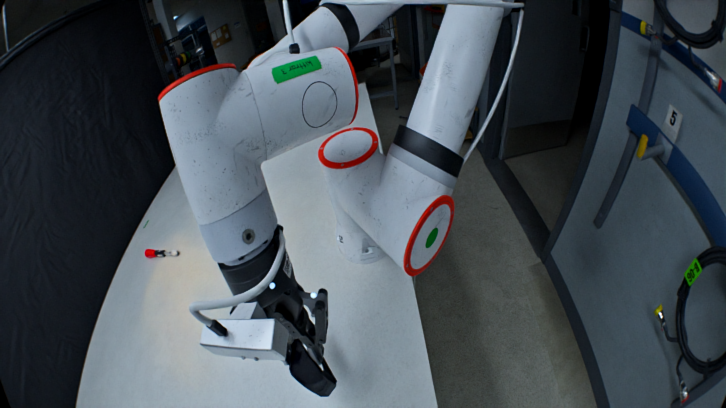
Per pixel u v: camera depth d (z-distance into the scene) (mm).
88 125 500
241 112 163
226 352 168
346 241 494
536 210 1416
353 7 285
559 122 1639
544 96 1494
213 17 6286
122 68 684
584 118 2086
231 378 361
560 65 1332
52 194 301
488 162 1845
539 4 1079
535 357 842
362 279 481
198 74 136
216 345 161
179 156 148
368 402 319
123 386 304
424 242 320
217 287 519
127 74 727
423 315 1154
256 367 377
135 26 726
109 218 626
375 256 496
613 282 584
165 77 1024
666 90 247
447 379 911
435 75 295
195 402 319
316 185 722
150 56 894
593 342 667
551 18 1125
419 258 330
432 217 306
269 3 2561
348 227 469
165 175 1055
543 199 1465
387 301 438
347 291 468
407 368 347
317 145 889
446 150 292
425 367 342
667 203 305
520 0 254
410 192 306
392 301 436
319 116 209
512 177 1675
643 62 319
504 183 1650
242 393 341
